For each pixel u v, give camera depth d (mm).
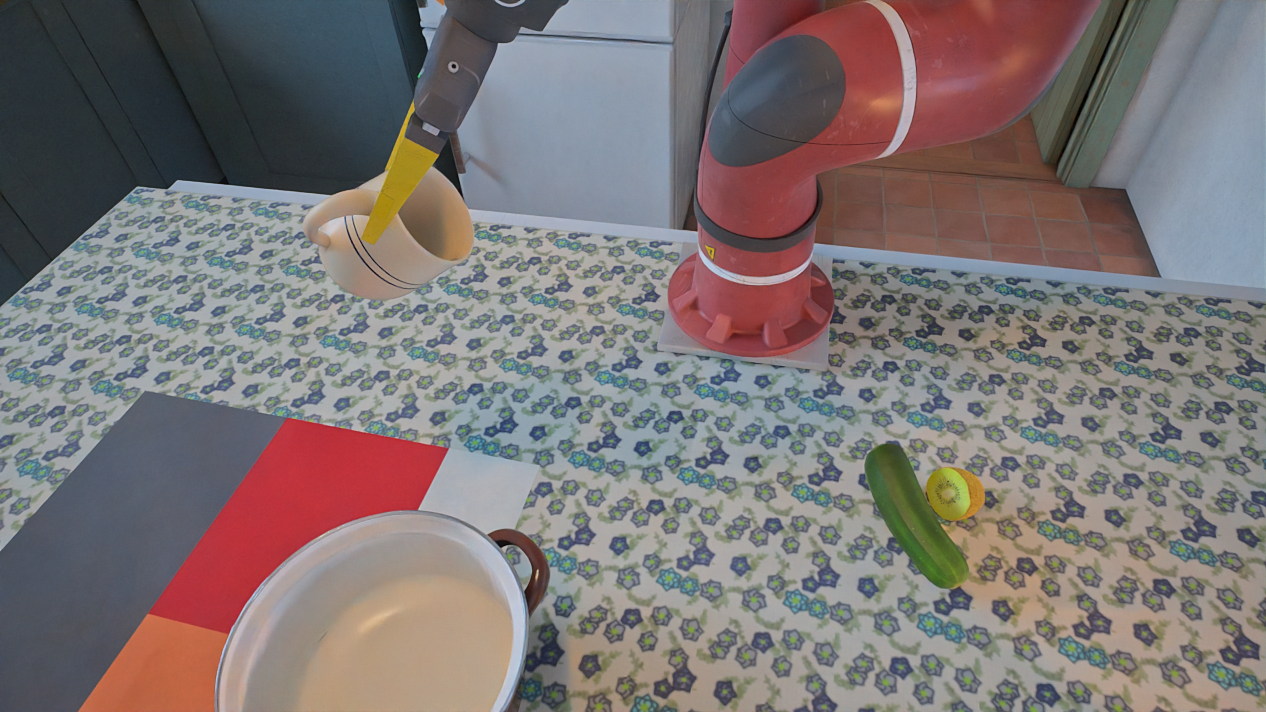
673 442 820
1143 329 915
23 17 1669
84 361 932
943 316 941
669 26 1642
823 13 649
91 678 662
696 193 828
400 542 660
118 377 912
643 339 929
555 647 669
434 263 576
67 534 763
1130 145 2285
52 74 1751
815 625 675
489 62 459
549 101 1832
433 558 679
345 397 879
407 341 939
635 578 712
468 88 451
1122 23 2089
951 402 846
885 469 727
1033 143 2587
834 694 634
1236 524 731
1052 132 2439
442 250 636
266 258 1062
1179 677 635
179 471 813
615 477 791
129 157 1975
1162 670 640
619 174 1944
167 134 2087
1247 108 1802
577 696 640
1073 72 2323
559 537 744
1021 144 2585
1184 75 2113
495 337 939
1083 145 2302
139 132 1996
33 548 753
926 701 628
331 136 2060
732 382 876
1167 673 638
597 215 2055
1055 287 971
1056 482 770
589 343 927
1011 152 2553
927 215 2327
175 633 688
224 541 752
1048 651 653
